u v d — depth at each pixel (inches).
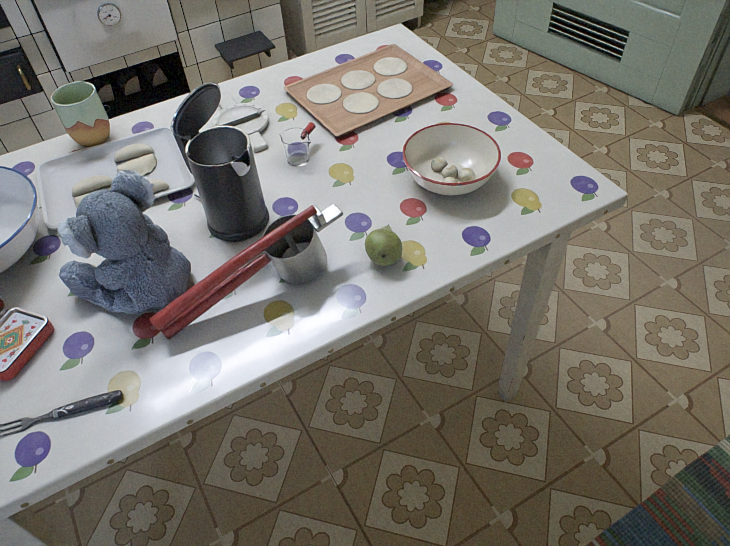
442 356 68.62
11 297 37.81
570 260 77.23
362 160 45.19
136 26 85.01
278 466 60.93
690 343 68.37
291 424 63.89
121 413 32.17
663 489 57.68
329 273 38.01
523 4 106.02
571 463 59.86
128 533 57.23
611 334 69.61
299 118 49.05
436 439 62.11
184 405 32.32
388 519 57.06
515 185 42.66
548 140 45.83
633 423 62.35
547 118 97.15
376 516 57.29
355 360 68.76
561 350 68.48
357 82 51.49
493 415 63.60
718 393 64.17
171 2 86.60
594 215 41.05
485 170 42.82
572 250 78.34
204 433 63.64
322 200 42.48
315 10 103.56
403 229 40.28
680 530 55.19
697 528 55.21
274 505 58.38
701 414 62.68
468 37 114.93
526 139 46.02
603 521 56.13
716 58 90.93
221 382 33.16
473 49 112.00
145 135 47.74
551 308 72.39
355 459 61.07
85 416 32.14
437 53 54.73
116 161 45.82
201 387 33.00
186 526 57.43
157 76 98.07
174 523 57.66
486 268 38.17
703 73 92.37
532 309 51.57
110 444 31.03
